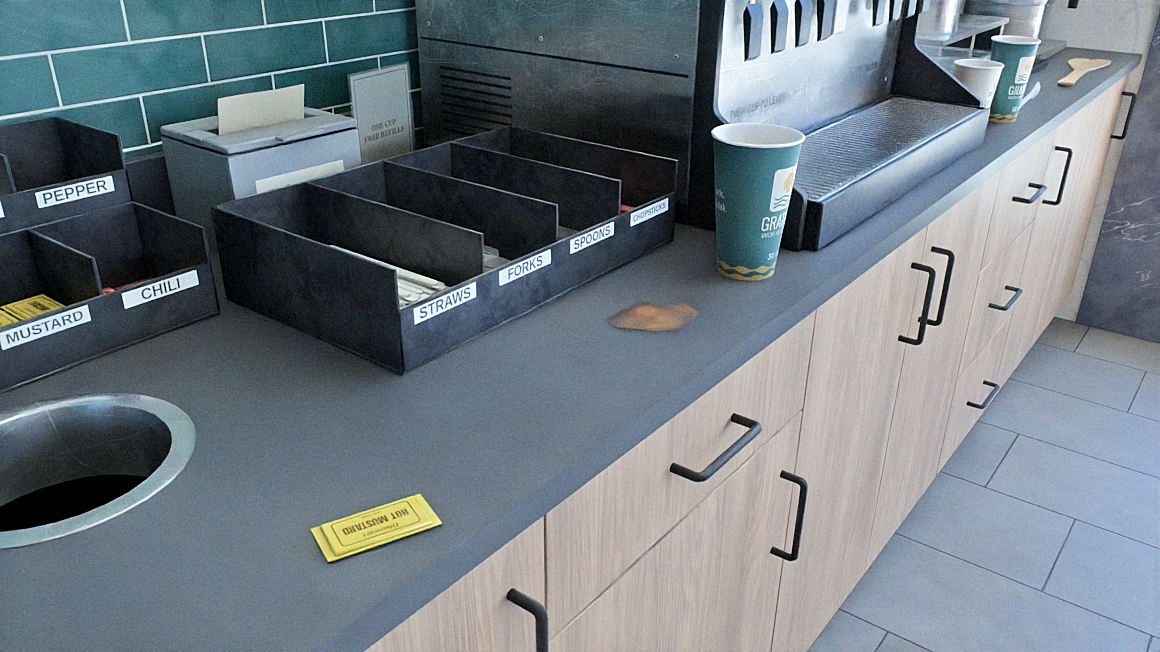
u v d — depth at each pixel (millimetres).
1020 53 1815
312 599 614
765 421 1141
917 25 1732
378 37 1471
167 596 615
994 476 2269
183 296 969
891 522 1854
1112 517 2127
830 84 1560
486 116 1453
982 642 1770
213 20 1245
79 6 1106
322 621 596
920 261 1498
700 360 929
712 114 1209
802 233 1199
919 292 1545
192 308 982
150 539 667
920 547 2022
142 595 615
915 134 1521
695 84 1210
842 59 1571
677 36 1201
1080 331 3019
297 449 775
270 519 690
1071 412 2551
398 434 798
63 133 1082
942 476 2266
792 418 1223
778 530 1298
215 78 1270
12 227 948
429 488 728
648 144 1286
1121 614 1843
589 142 1264
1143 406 2586
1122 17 2714
